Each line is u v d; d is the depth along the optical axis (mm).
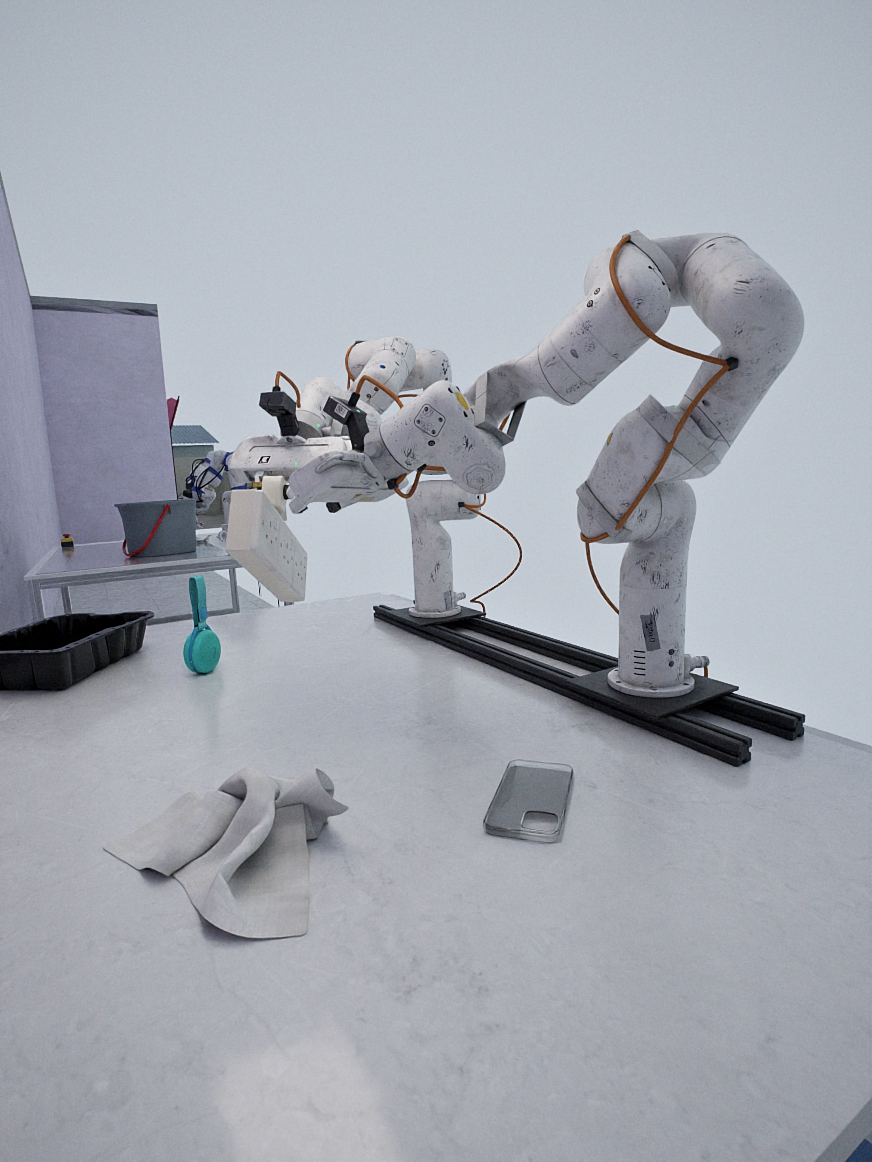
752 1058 356
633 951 448
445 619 1387
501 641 1318
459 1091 348
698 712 887
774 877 520
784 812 618
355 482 795
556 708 930
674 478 763
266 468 959
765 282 592
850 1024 373
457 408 728
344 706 978
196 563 2774
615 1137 316
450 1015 401
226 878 521
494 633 1341
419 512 1382
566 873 543
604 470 783
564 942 461
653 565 841
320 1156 314
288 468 949
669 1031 379
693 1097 335
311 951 463
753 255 627
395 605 1741
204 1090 352
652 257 680
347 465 759
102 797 712
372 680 1099
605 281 651
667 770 721
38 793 725
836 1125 312
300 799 605
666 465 727
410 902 515
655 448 716
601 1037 378
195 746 848
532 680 1045
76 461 9392
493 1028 389
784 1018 382
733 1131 314
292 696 1034
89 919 504
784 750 753
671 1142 311
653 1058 361
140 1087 354
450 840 603
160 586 6933
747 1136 311
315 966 448
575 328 669
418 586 1426
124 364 9547
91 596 6470
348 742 842
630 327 645
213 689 1086
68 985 434
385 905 513
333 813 611
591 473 816
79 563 2796
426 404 733
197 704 1013
